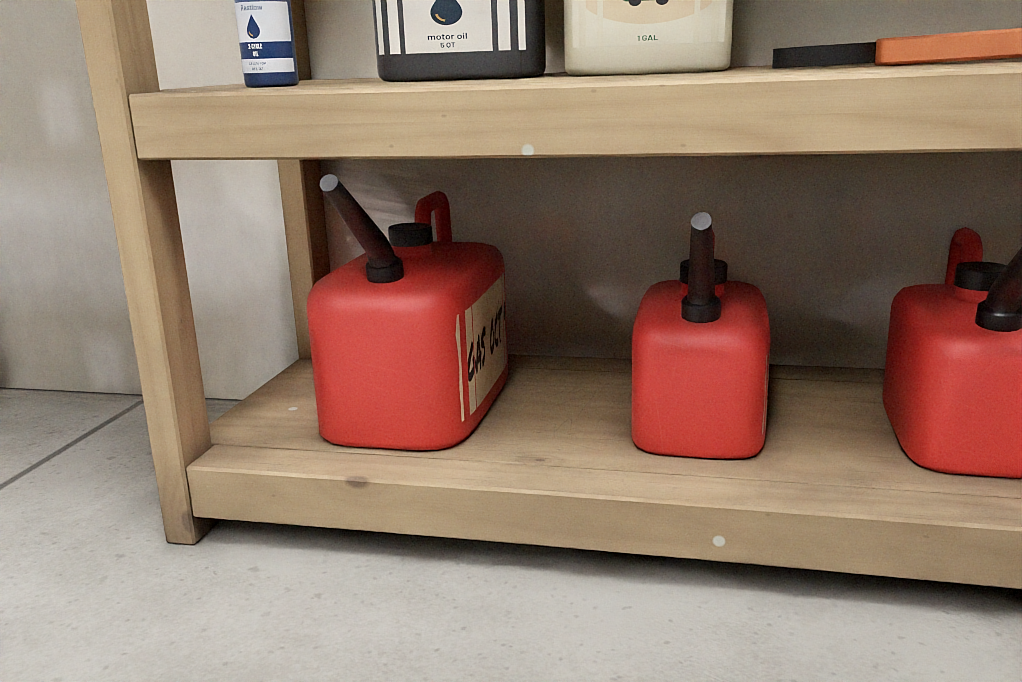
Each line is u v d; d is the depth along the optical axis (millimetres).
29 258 1517
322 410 1058
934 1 1120
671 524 917
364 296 1002
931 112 754
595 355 1351
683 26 963
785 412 1118
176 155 915
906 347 990
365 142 868
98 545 1069
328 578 982
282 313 1445
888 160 1184
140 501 1172
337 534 1072
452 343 1013
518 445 1051
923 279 1218
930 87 749
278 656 858
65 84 1408
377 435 1041
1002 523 851
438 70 1018
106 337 1531
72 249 1494
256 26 971
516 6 986
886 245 1215
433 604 929
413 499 975
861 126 769
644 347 980
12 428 1425
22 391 1585
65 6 1370
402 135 858
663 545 926
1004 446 920
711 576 961
